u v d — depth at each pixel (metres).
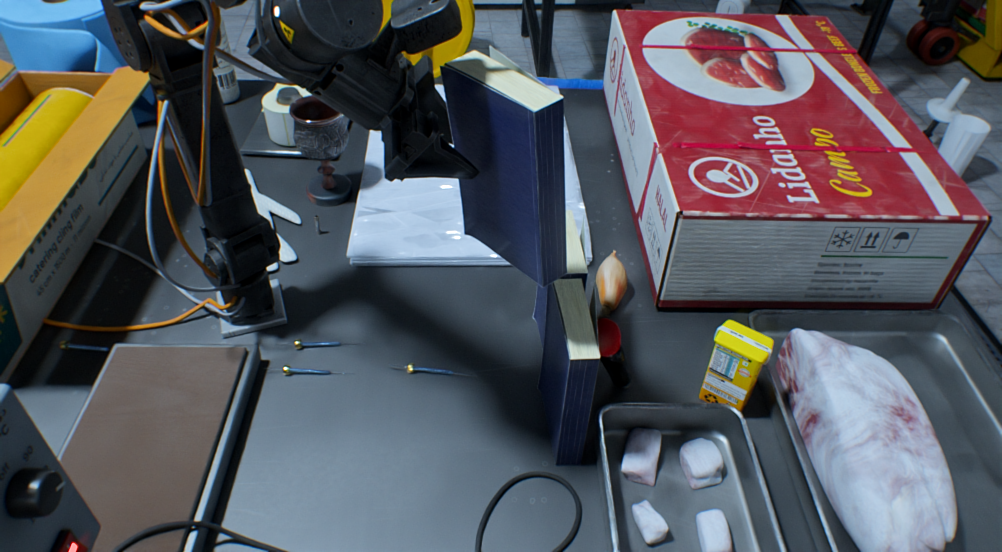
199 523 0.697
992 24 3.308
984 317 2.240
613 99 1.308
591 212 1.150
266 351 0.908
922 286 0.972
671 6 3.950
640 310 0.991
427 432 0.829
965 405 0.888
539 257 0.627
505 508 0.763
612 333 0.799
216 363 0.842
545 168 0.569
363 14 0.487
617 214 1.149
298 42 0.485
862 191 0.927
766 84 1.133
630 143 1.153
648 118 1.041
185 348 0.857
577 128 1.337
